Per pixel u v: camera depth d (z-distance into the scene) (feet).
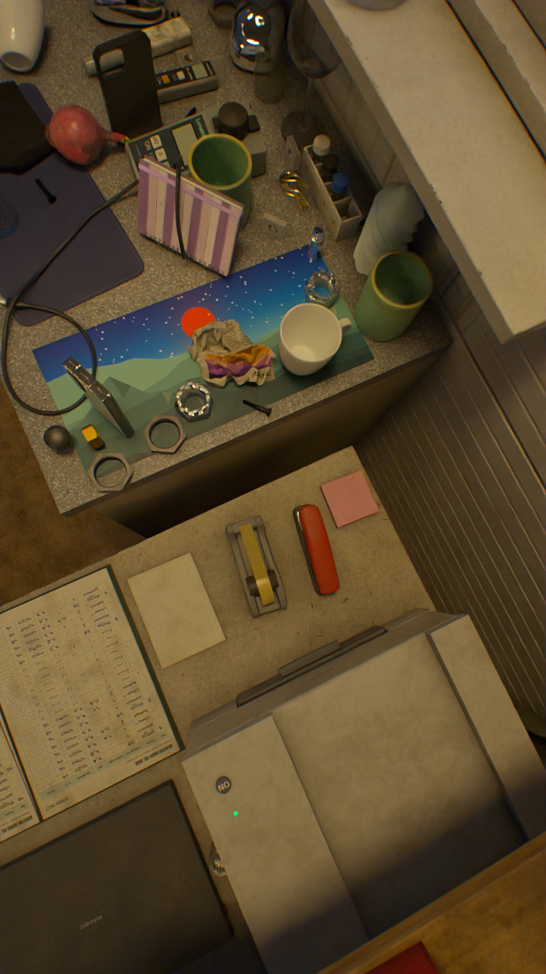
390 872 2.164
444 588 4.202
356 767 2.221
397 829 2.194
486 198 1.686
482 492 3.040
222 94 2.796
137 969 2.435
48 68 2.731
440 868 2.183
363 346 2.621
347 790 2.202
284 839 2.089
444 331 2.677
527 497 2.668
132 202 2.643
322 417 2.945
